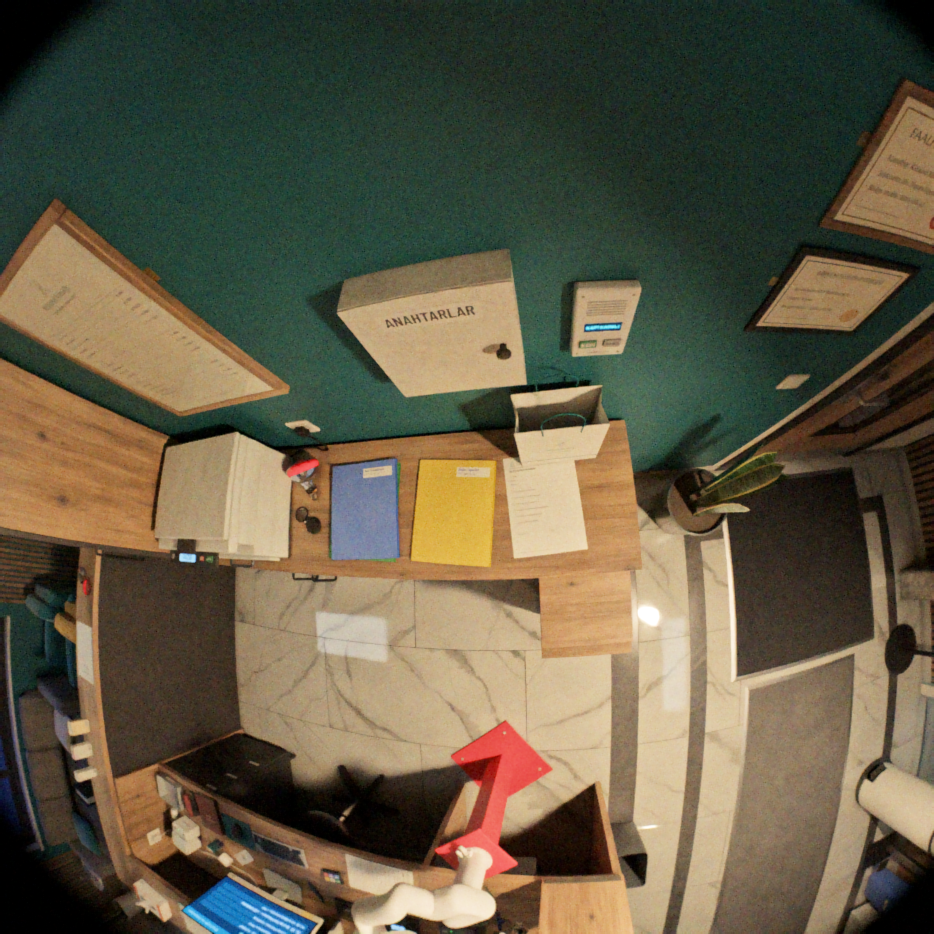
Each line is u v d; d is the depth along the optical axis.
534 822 1.368
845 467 1.627
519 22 0.177
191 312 0.496
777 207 0.330
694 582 1.652
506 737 1.555
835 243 0.355
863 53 0.107
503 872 0.804
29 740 1.088
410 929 0.683
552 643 1.044
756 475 0.912
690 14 0.144
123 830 0.676
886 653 1.214
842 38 0.105
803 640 1.410
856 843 0.799
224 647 1.838
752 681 1.416
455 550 1.020
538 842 1.316
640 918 0.989
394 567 1.039
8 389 0.441
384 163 0.319
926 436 1.287
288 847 0.867
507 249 0.461
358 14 0.158
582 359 0.754
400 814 1.470
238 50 0.159
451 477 1.087
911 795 0.626
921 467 1.334
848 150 0.214
